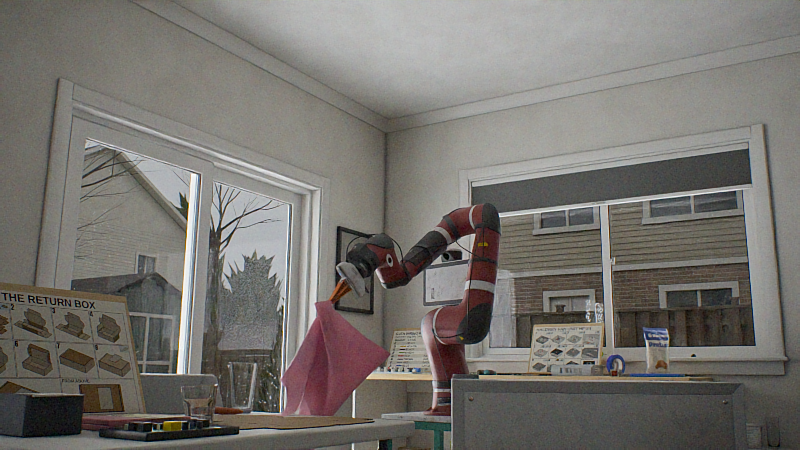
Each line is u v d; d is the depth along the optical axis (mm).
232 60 4119
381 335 5142
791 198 3876
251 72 4246
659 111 4355
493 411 1191
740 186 4042
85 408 1610
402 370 4415
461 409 1195
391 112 5241
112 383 1701
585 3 3658
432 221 5098
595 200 4494
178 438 1298
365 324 4987
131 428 1313
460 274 2626
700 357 3947
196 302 3819
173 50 3749
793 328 3762
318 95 4769
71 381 1614
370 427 1739
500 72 4518
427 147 5233
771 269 3855
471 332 2416
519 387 1195
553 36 4024
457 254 2678
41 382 1552
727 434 1155
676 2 3630
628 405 1176
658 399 1174
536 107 4812
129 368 1763
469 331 2417
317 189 4705
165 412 2520
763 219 3922
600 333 4173
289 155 4469
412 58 4335
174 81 3735
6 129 2941
